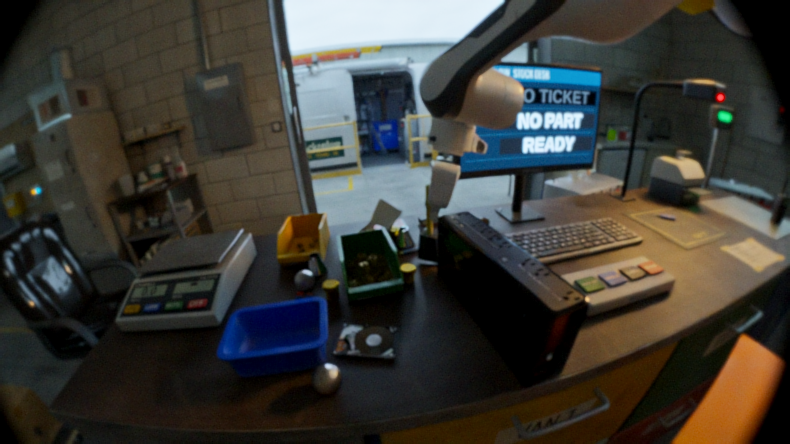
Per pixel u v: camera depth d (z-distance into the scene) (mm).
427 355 422
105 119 1765
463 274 486
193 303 497
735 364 276
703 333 406
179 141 2123
